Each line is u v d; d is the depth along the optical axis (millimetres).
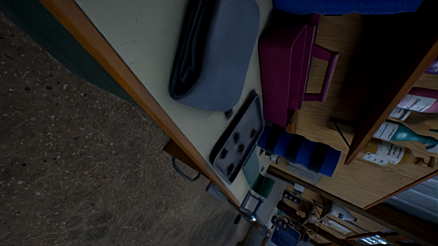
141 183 1420
